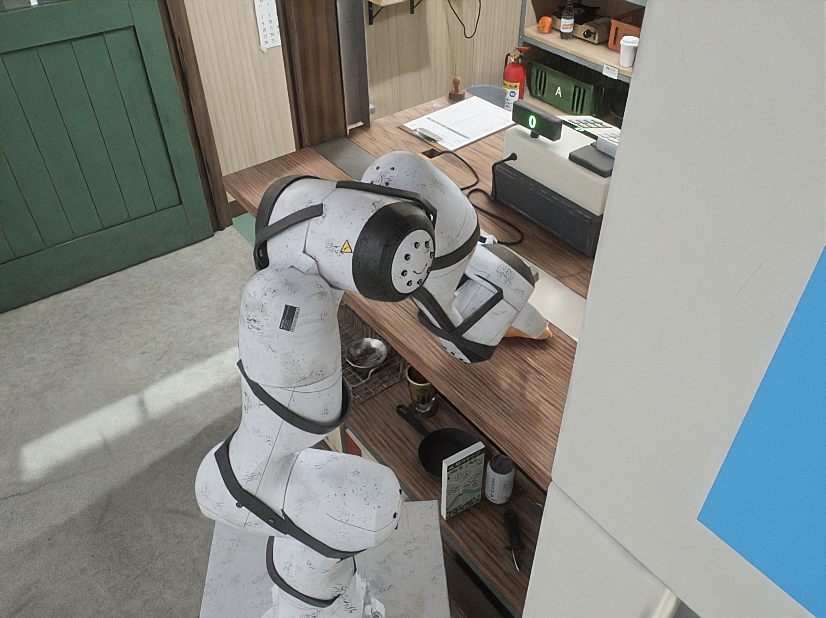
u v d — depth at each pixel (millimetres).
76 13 2360
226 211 3189
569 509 234
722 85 128
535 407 1212
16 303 2788
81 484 2165
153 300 2840
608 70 3411
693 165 140
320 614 940
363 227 676
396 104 3548
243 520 807
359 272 680
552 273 1502
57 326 2725
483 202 1720
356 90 1992
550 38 3673
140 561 1966
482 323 1033
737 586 181
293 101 1914
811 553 156
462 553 1579
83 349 2625
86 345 2641
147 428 2332
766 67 120
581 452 214
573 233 1546
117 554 1983
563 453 223
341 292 756
